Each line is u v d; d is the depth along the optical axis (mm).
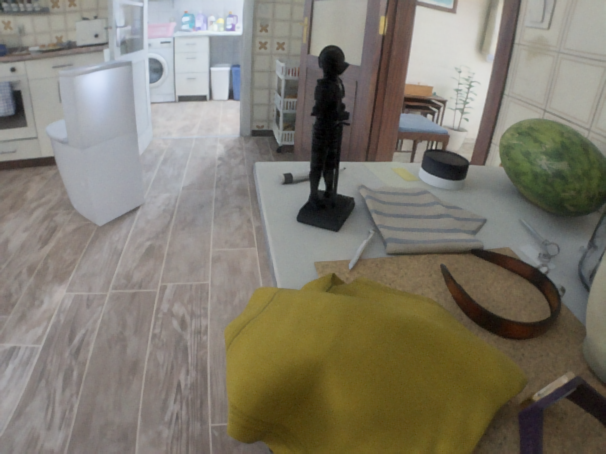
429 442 208
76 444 790
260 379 223
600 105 591
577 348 302
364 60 1732
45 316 1181
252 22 2688
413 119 2333
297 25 2781
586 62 607
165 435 879
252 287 1481
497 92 903
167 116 3750
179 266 1555
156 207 1993
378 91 1770
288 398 223
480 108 3502
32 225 1713
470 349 244
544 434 223
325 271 395
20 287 1289
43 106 2148
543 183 534
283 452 223
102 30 2164
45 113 2179
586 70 611
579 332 322
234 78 4396
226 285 1477
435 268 414
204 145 2952
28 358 999
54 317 1187
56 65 2030
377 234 457
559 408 243
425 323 255
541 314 348
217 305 1370
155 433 878
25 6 2145
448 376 239
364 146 1914
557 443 215
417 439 209
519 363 289
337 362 224
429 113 3152
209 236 1781
